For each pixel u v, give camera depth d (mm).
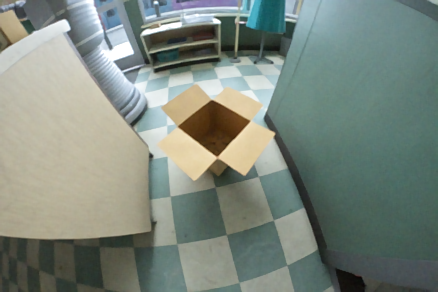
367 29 192
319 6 299
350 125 374
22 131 119
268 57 1840
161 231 673
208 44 1734
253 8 1109
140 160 713
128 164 576
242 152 603
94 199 312
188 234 672
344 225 419
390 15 109
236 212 740
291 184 818
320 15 319
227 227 695
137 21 1194
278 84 780
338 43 311
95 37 515
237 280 531
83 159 305
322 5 286
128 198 505
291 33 1748
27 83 120
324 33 346
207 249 629
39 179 150
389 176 237
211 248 632
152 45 1469
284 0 957
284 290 475
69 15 294
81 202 258
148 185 740
